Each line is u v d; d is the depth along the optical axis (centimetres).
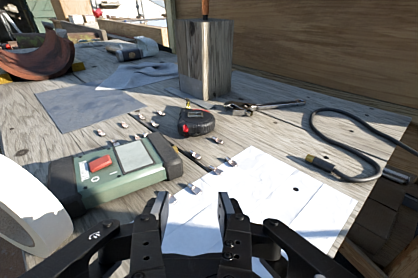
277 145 36.2
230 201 14.5
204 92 50.4
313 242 21.7
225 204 14.0
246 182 28.9
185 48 48.8
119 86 60.3
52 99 52.6
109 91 57.2
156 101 51.8
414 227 96.1
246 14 73.1
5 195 14.7
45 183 28.8
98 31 143.2
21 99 52.9
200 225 23.4
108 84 61.5
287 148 35.5
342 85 60.1
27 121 43.4
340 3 53.3
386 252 86.5
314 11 58.0
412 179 148.8
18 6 622.4
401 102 52.2
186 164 32.1
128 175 25.5
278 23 66.4
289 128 41.0
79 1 233.7
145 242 9.0
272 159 33.0
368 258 76.6
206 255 9.3
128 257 11.2
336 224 23.4
